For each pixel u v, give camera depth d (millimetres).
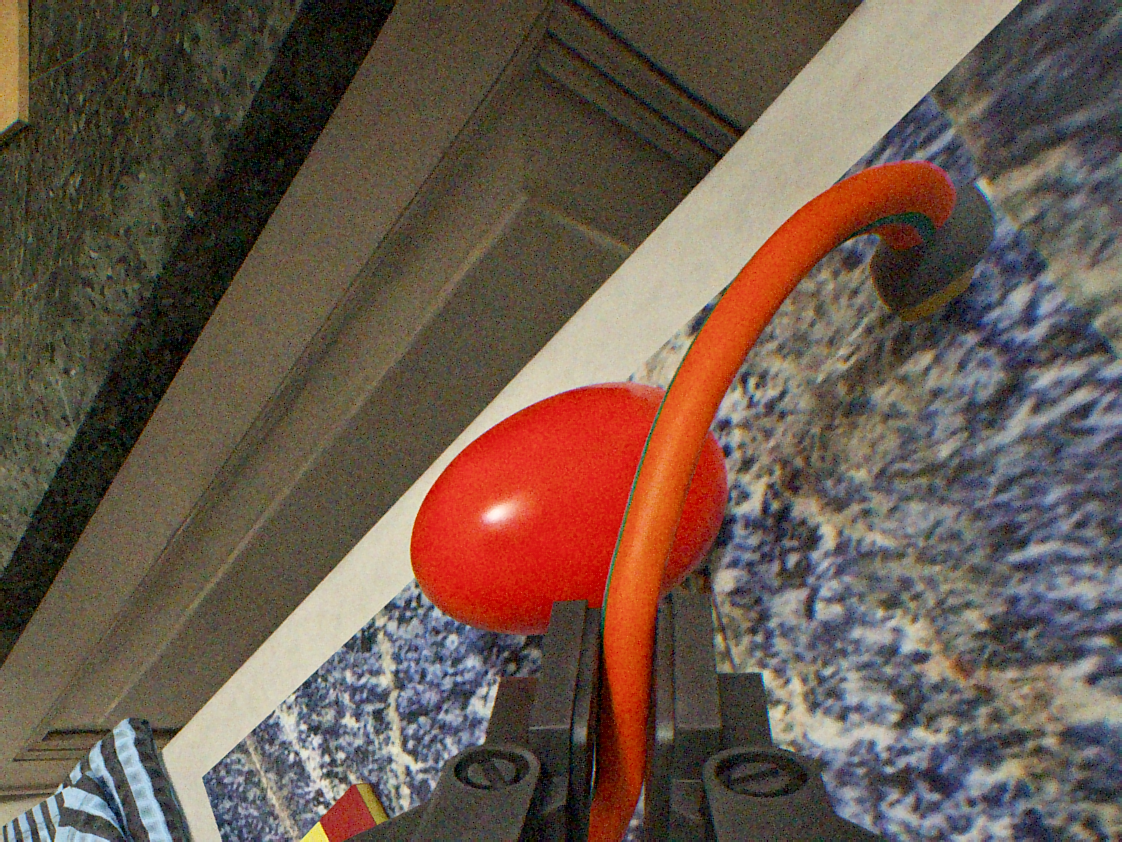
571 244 371
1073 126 175
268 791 357
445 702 285
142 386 352
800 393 203
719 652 220
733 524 216
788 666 209
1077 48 176
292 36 257
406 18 278
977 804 184
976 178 182
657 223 385
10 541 414
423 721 292
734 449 215
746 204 211
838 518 199
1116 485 169
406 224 340
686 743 118
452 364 413
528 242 364
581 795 129
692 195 222
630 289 233
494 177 341
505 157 335
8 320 374
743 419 213
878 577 194
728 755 115
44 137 340
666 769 122
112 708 611
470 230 357
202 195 290
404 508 296
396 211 331
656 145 348
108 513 436
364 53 267
